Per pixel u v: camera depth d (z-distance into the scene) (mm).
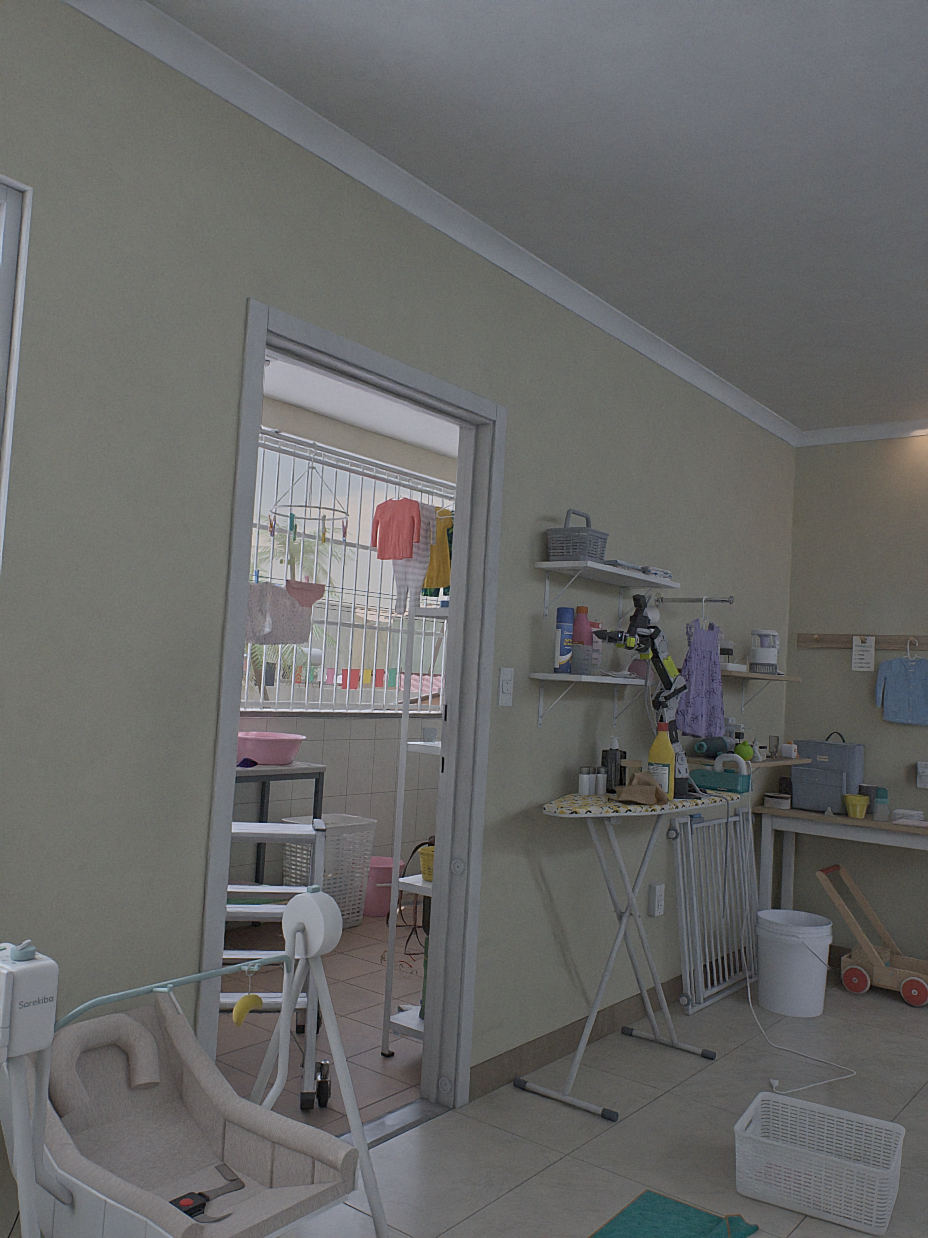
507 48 2153
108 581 2084
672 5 1987
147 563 2157
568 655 3272
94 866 2066
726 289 3369
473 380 3049
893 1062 3613
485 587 3096
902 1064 3599
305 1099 2893
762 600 4870
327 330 2551
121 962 2118
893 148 2453
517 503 3239
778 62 2147
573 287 3396
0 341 1924
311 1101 2900
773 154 2512
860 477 4972
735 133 2428
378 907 5317
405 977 4289
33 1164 1424
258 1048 3396
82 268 2029
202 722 2275
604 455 3669
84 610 2041
